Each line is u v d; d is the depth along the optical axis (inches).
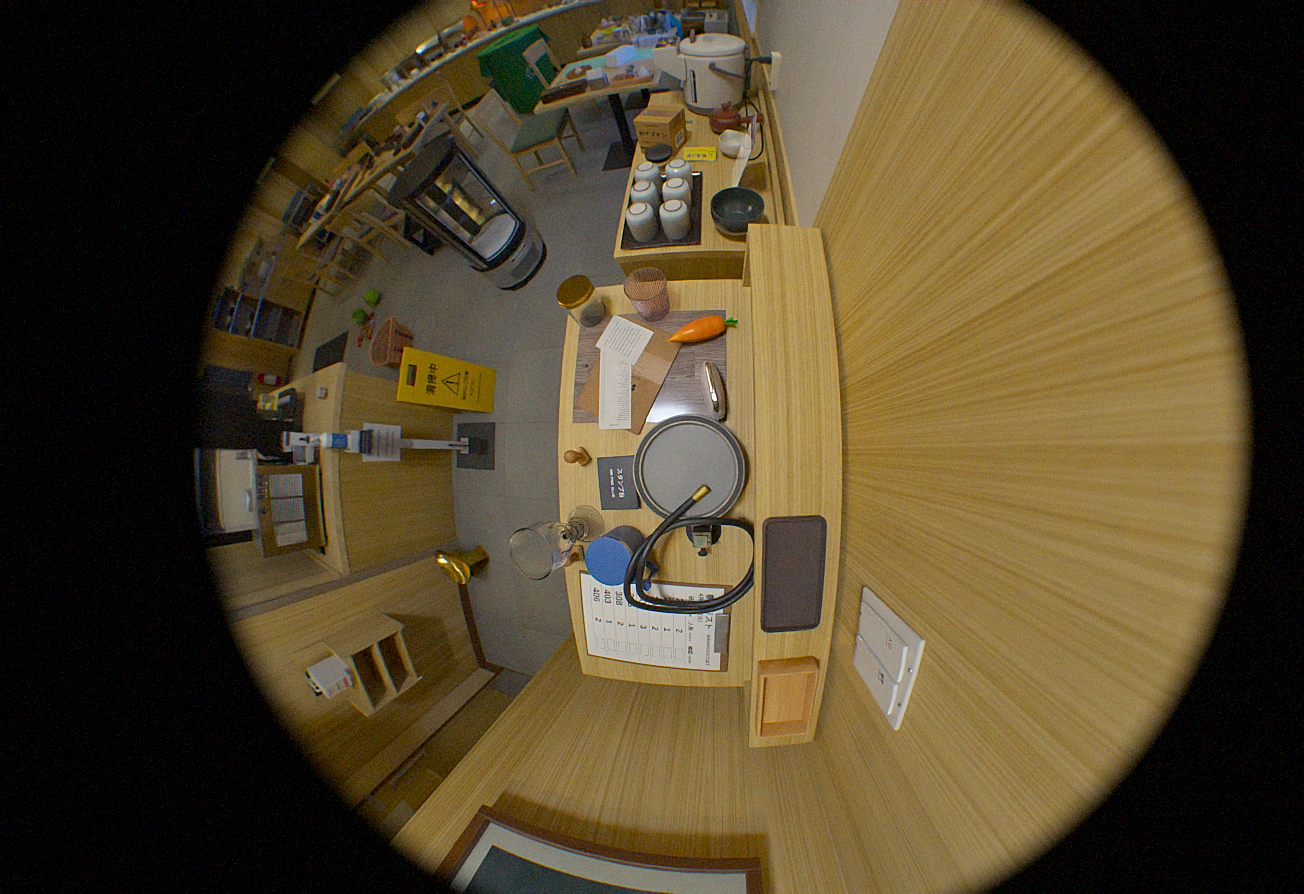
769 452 14.68
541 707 17.88
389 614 31.86
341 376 27.34
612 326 21.61
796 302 15.11
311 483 22.67
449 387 47.55
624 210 26.29
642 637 20.37
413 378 40.58
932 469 7.94
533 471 58.49
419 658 35.23
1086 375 2.91
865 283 11.65
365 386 33.14
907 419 9.38
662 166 26.52
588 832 7.35
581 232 61.67
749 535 21.04
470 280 61.30
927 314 7.73
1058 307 3.28
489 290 61.01
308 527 20.78
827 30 7.26
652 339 21.52
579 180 62.87
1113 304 2.10
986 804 2.12
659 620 20.47
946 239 6.12
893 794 5.30
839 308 15.00
